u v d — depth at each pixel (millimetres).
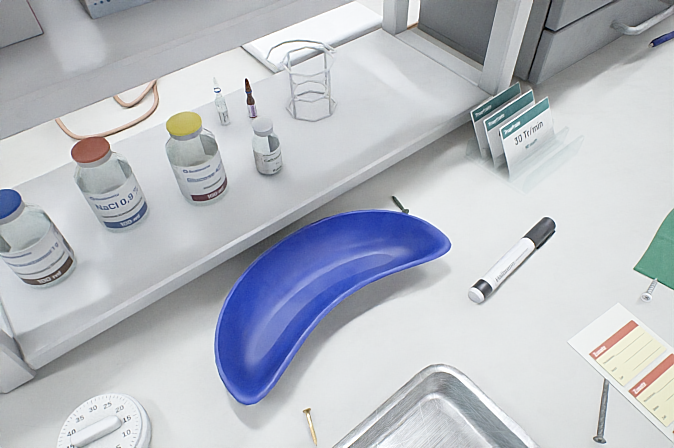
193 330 475
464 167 610
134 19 357
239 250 517
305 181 558
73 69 317
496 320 474
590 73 732
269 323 476
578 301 486
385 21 757
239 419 420
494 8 683
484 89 662
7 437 414
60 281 478
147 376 446
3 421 423
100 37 342
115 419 388
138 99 701
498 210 564
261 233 522
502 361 448
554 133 620
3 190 425
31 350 432
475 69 693
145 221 525
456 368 409
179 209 535
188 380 443
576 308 481
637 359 444
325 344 462
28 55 329
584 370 441
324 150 591
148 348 464
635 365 441
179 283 490
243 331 462
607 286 496
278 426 415
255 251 534
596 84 714
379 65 704
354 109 640
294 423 417
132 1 366
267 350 458
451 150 631
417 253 515
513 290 496
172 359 456
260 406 426
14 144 656
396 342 462
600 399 424
